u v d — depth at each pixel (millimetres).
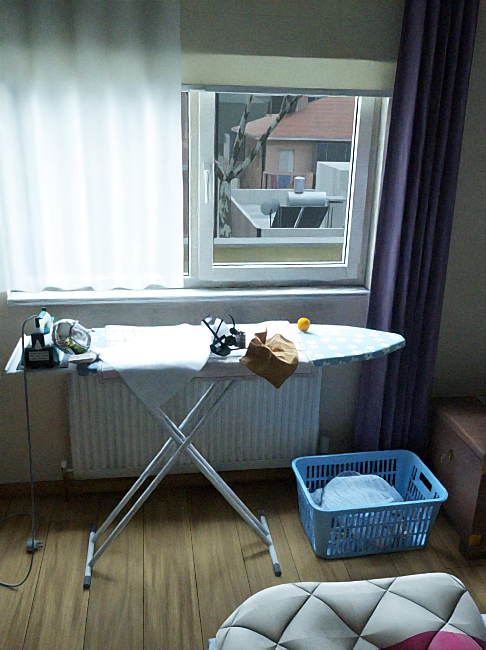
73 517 2644
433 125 2339
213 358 2037
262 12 2246
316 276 2688
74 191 2279
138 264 2350
